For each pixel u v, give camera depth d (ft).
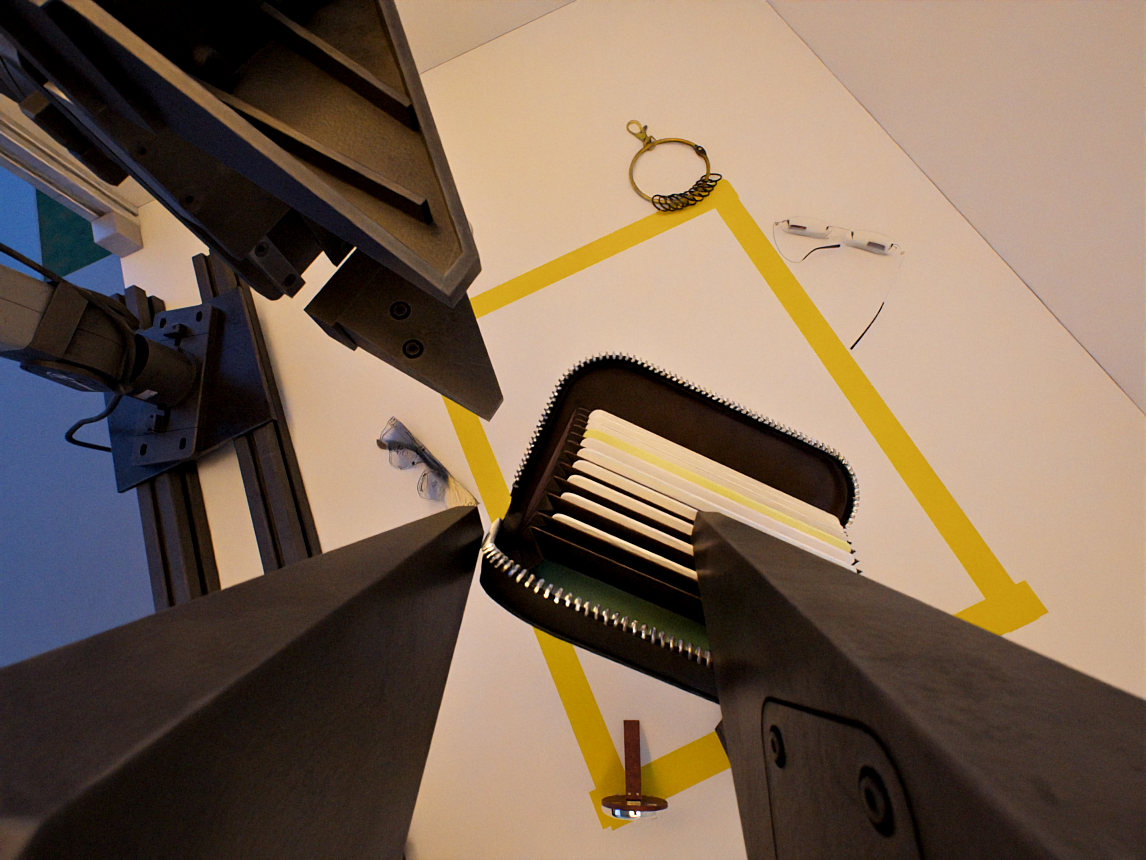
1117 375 1.462
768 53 2.003
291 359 1.880
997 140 1.481
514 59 2.178
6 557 4.672
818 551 0.411
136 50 0.253
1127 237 1.291
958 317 1.594
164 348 1.595
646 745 1.366
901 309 1.626
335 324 0.609
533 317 1.796
